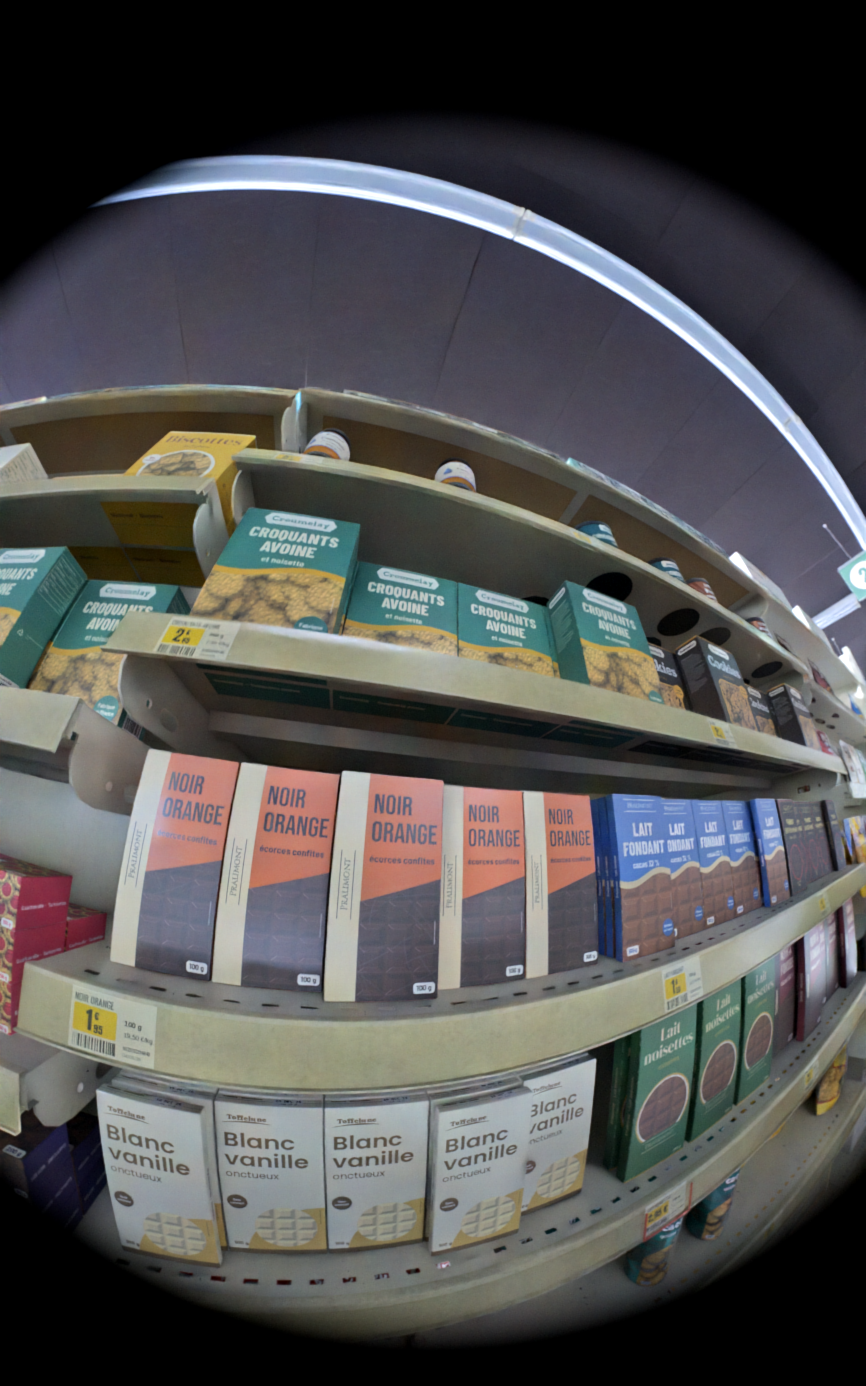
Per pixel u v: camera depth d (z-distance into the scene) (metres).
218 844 0.206
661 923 0.262
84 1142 0.106
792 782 0.619
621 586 0.498
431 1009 0.177
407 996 0.189
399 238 0.532
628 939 0.248
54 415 0.296
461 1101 0.171
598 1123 0.239
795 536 1.397
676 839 0.323
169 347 0.759
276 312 0.741
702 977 0.212
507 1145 0.154
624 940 0.247
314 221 0.446
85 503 0.258
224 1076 0.115
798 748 0.418
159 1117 0.108
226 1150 0.119
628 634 0.398
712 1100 0.193
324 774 0.246
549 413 1.156
